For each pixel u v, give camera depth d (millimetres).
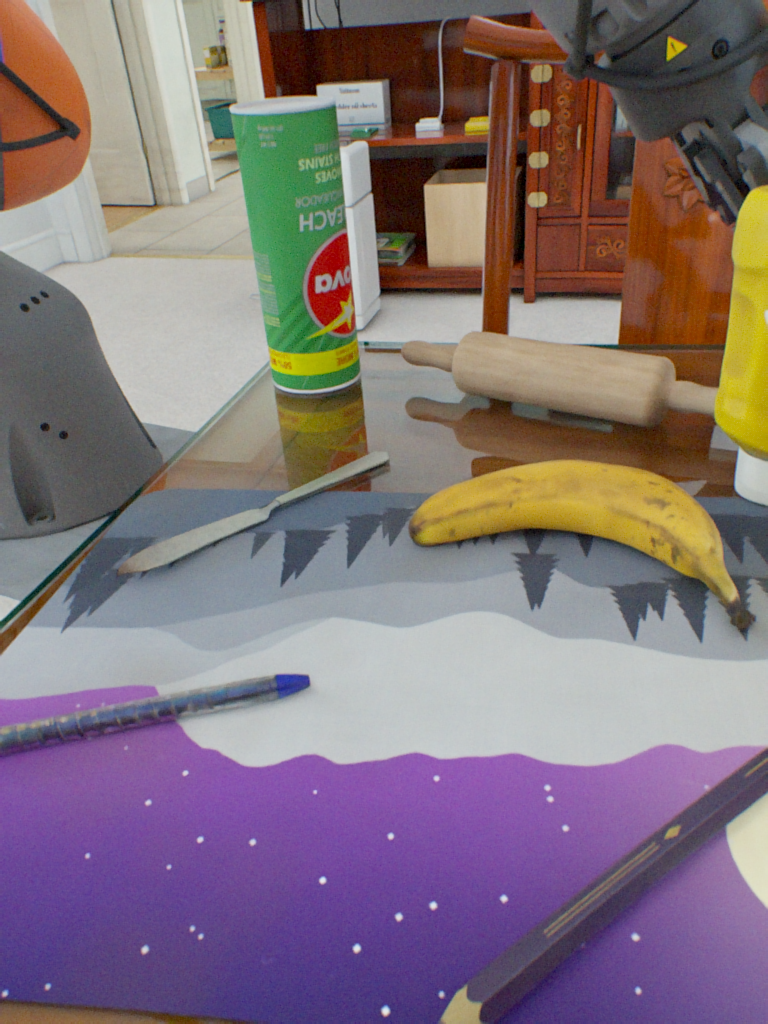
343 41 2663
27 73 711
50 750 328
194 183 4319
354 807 294
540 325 2398
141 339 2520
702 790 291
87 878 279
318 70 2719
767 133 433
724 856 270
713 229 723
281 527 456
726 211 533
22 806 306
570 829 281
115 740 330
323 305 587
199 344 2454
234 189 4505
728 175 477
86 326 877
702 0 425
